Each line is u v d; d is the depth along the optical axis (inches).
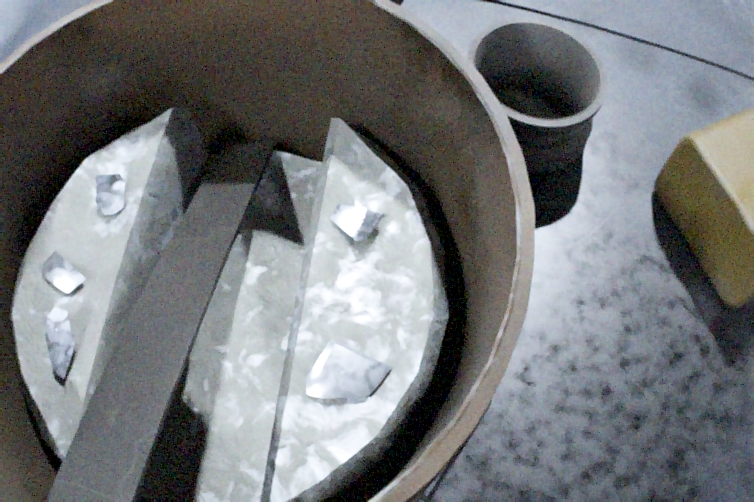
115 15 16.38
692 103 32.29
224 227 17.73
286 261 19.98
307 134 21.69
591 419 25.42
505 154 13.49
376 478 24.50
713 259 26.93
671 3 35.76
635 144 31.08
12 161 16.88
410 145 18.70
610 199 29.73
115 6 16.13
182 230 17.64
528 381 26.19
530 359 26.58
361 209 17.22
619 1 35.64
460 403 12.18
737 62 33.77
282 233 20.39
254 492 17.08
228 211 18.36
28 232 18.48
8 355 17.09
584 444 24.99
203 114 20.93
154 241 18.25
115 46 17.25
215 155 21.69
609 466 24.55
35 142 17.40
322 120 20.74
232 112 21.08
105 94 18.40
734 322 26.96
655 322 27.10
